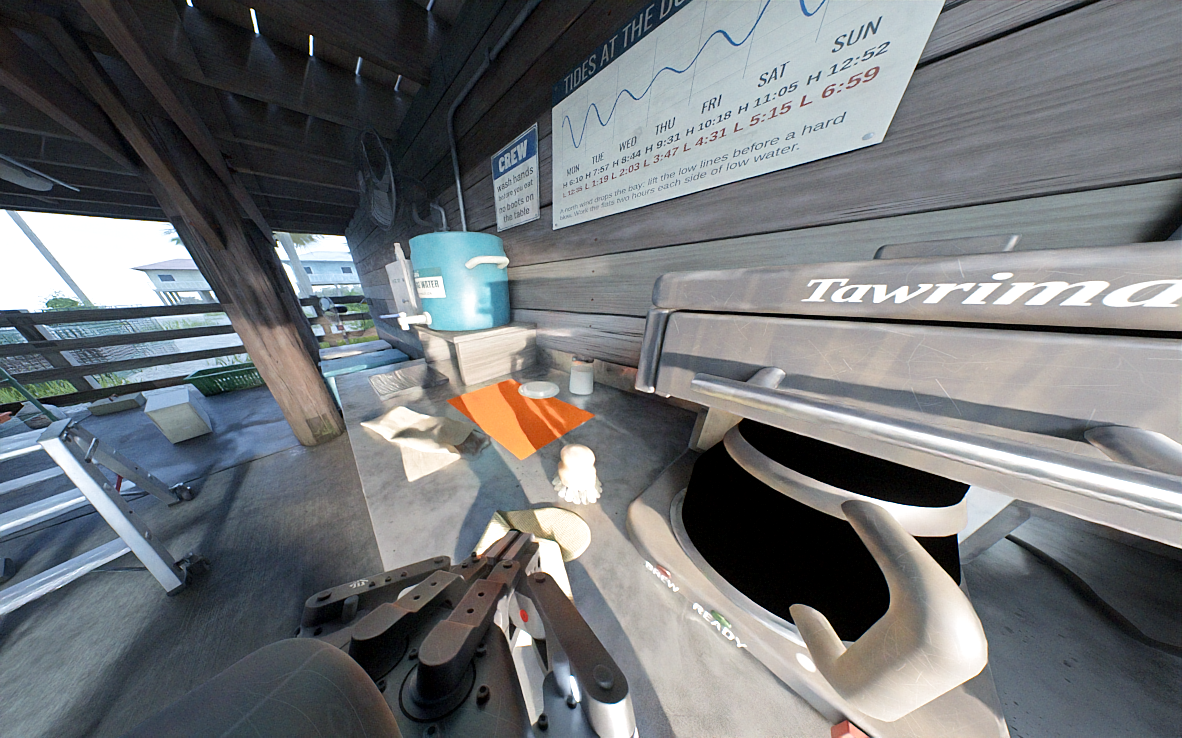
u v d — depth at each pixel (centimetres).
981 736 13.3
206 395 249.6
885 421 7.4
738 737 15.0
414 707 6.0
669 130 40.7
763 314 21.6
